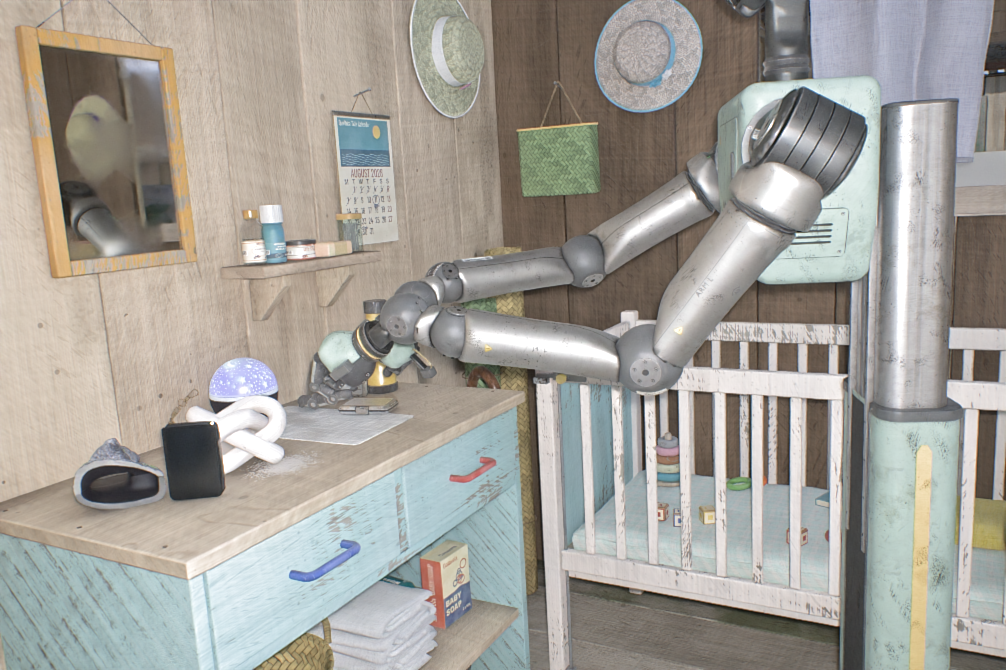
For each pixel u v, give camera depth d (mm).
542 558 2846
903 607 1222
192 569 1037
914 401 1181
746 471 2402
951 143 1117
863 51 2030
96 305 1432
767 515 2095
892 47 1991
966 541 1609
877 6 1975
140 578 1101
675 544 1973
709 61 2292
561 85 2482
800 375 1698
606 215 2516
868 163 1085
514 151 2621
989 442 2131
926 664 1232
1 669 1309
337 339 1255
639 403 2537
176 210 1538
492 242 2645
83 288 1409
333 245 1824
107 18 1431
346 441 1509
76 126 1359
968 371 2084
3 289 1291
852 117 967
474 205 2537
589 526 2003
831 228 1117
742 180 1016
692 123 2344
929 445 1174
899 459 1185
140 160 1467
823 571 1808
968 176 3227
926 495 1187
